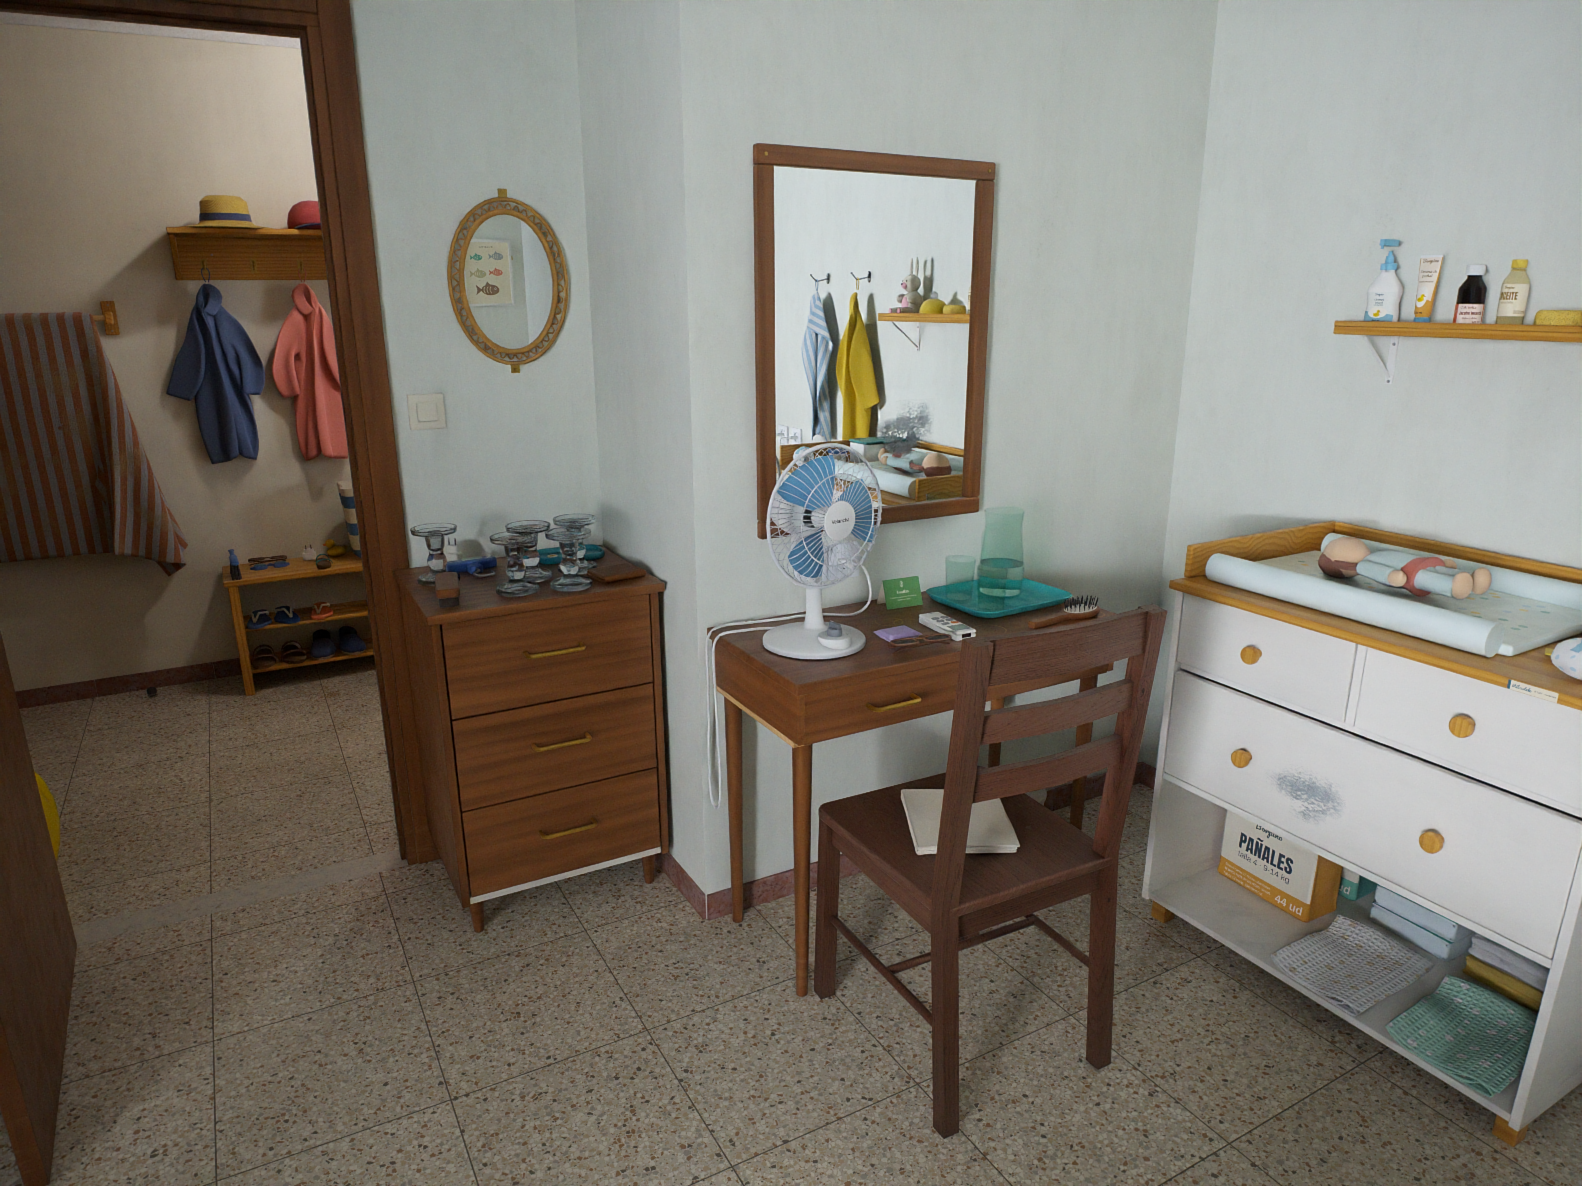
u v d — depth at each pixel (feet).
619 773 8.027
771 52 6.573
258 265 12.360
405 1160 5.772
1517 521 6.918
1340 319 7.823
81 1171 5.662
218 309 12.121
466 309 7.920
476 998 7.150
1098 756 5.780
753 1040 6.740
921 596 7.948
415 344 7.841
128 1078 6.369
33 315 11.207
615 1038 6.759
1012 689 7.277
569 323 8.385
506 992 7.214
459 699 7.235
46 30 10.849
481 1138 5.932
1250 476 8.734
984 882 5.882
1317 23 7.622
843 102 6.909
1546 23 6.319
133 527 12.017
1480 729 5.558
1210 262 8.770
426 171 7.572
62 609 12.292
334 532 13.628
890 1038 6.753
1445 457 7.281
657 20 6.521
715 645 7.400
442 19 7.366
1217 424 8.952
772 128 6.708
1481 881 5.664
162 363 12.175
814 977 7.191
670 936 7.861
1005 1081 6.366
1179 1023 6.867
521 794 7.656
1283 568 7.288
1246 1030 6.790
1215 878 8.132
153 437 12.321
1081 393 8.648
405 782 8.658
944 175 7.350
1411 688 5.872
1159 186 8.503
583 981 7.335
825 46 6.744
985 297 7.799
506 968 7.478
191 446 12.547
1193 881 8.093
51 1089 6.005
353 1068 6.479
